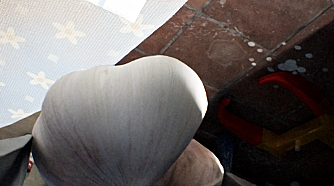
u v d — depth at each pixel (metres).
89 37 0.301
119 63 1.742
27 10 0.290
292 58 1.558
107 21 0.286
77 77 0.121
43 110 0.120
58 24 0.296
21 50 0.325
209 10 1.447
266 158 2.132
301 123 1.859
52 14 0.289
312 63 1.560
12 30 0.308
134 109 0.108
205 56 1.628
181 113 0.110
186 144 0.111
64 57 0.323
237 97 1.789
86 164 0.113
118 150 0.109
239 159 2.180
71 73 0.125
